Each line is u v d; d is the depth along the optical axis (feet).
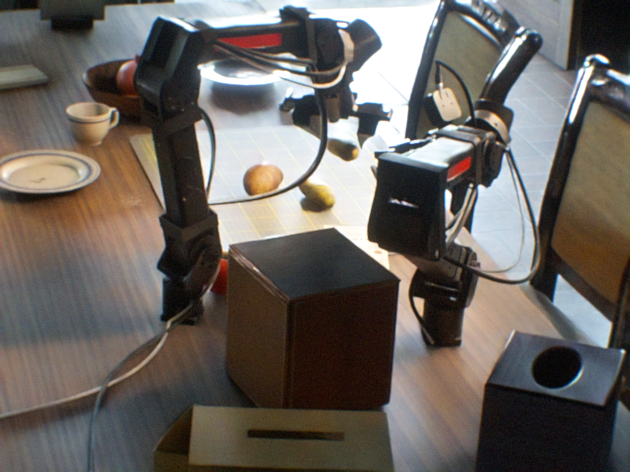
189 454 5.972
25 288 7.936
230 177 9.359
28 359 7.277
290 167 9.547
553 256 10.245
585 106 10.046
